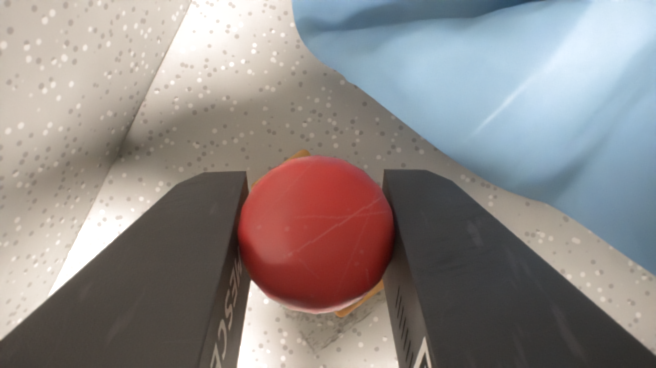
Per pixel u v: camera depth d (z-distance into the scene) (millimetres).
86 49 115
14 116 102
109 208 151
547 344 61
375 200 81
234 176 98
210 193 92
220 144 153
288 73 155
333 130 152
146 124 154
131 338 62
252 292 147
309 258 78
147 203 151
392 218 84
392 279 91
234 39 156
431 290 69
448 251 77
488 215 86
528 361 59
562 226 148
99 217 151
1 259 118
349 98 153
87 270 73
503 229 83
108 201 151
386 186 97
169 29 149
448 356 59
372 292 128
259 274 80
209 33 156
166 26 147
